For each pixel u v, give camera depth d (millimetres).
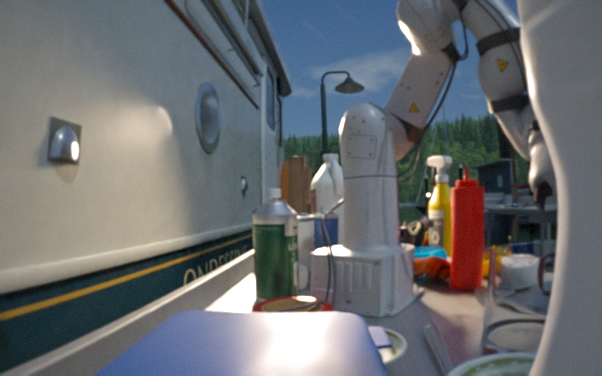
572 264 59
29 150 492
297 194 1251
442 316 354
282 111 5405
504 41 331
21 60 431
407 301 416
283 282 463
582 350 51
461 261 455
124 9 782
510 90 366
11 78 413
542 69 64
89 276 678
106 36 722
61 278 561
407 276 419
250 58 2279
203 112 1689
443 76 509
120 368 110
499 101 378
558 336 59
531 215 2999
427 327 296
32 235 496
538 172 286
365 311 388
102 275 733
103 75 738
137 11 856
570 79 55
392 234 439
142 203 969
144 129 980
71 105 621
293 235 478
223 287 504
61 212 597
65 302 572
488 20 342
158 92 1061
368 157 438
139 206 950
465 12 371
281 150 5219
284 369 125
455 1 360
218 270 503
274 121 4353
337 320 187
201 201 1470
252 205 2424
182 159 1277
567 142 61
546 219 2706
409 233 762
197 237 1370
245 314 201
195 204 1400
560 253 65
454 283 463
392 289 391
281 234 465
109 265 752
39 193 525
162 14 1024
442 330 311
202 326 175
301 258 631
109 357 205
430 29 401
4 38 365
